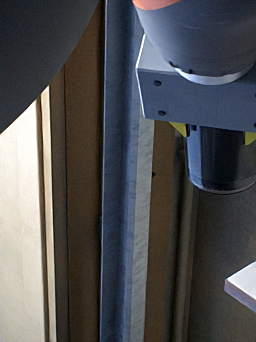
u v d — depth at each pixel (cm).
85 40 102.6
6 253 126.9
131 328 117.6
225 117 69.7
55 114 105.2
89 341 129.5
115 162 108.7
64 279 120.1
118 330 124.5
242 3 50.9
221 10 51.6
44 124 105.4
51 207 111.3
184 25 54.8
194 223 135.4
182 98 68.5
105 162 107.5
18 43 14.6
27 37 14.7
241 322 135.8
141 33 93.7
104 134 105.1
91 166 113.0
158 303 134.8
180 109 70.0
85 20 16.7
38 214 113.1
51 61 16.1
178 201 130.0
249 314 133.6
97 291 125.5
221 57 58.5
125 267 117.1
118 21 98.2
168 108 70.3
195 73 62.1
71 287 121.1
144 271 113.7
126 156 107.9
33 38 14.8
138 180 104.4
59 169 109.9
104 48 104.5
